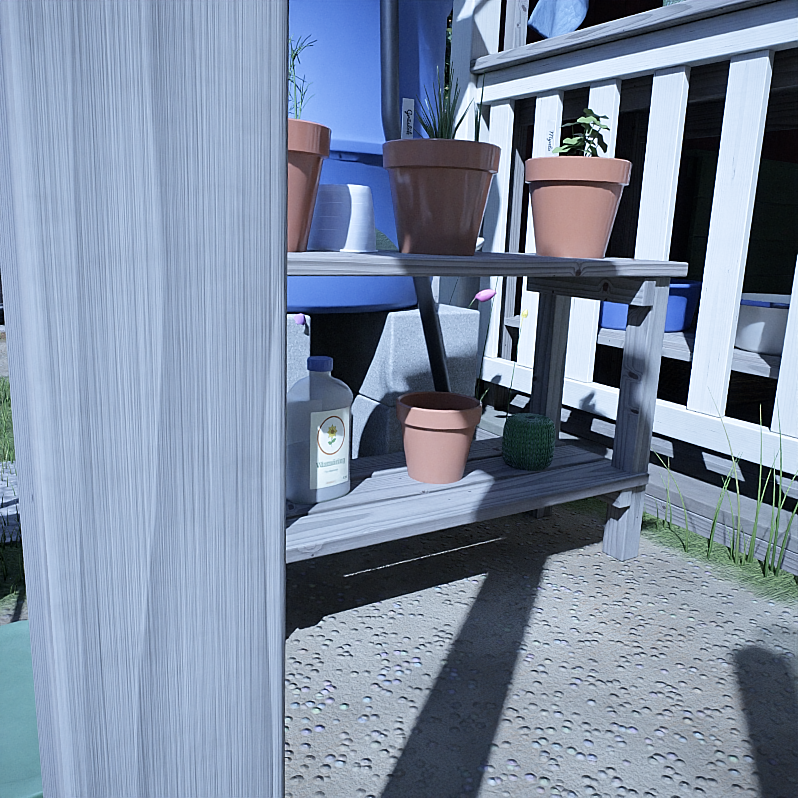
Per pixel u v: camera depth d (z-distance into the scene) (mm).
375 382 1309
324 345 1471
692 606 961
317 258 715
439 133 914
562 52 1591
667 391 2264
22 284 152
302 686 761
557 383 1197
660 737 705
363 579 1000
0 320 3298
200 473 178
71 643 170
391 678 781
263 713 202
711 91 1396
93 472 164
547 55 1623
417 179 862
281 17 166
